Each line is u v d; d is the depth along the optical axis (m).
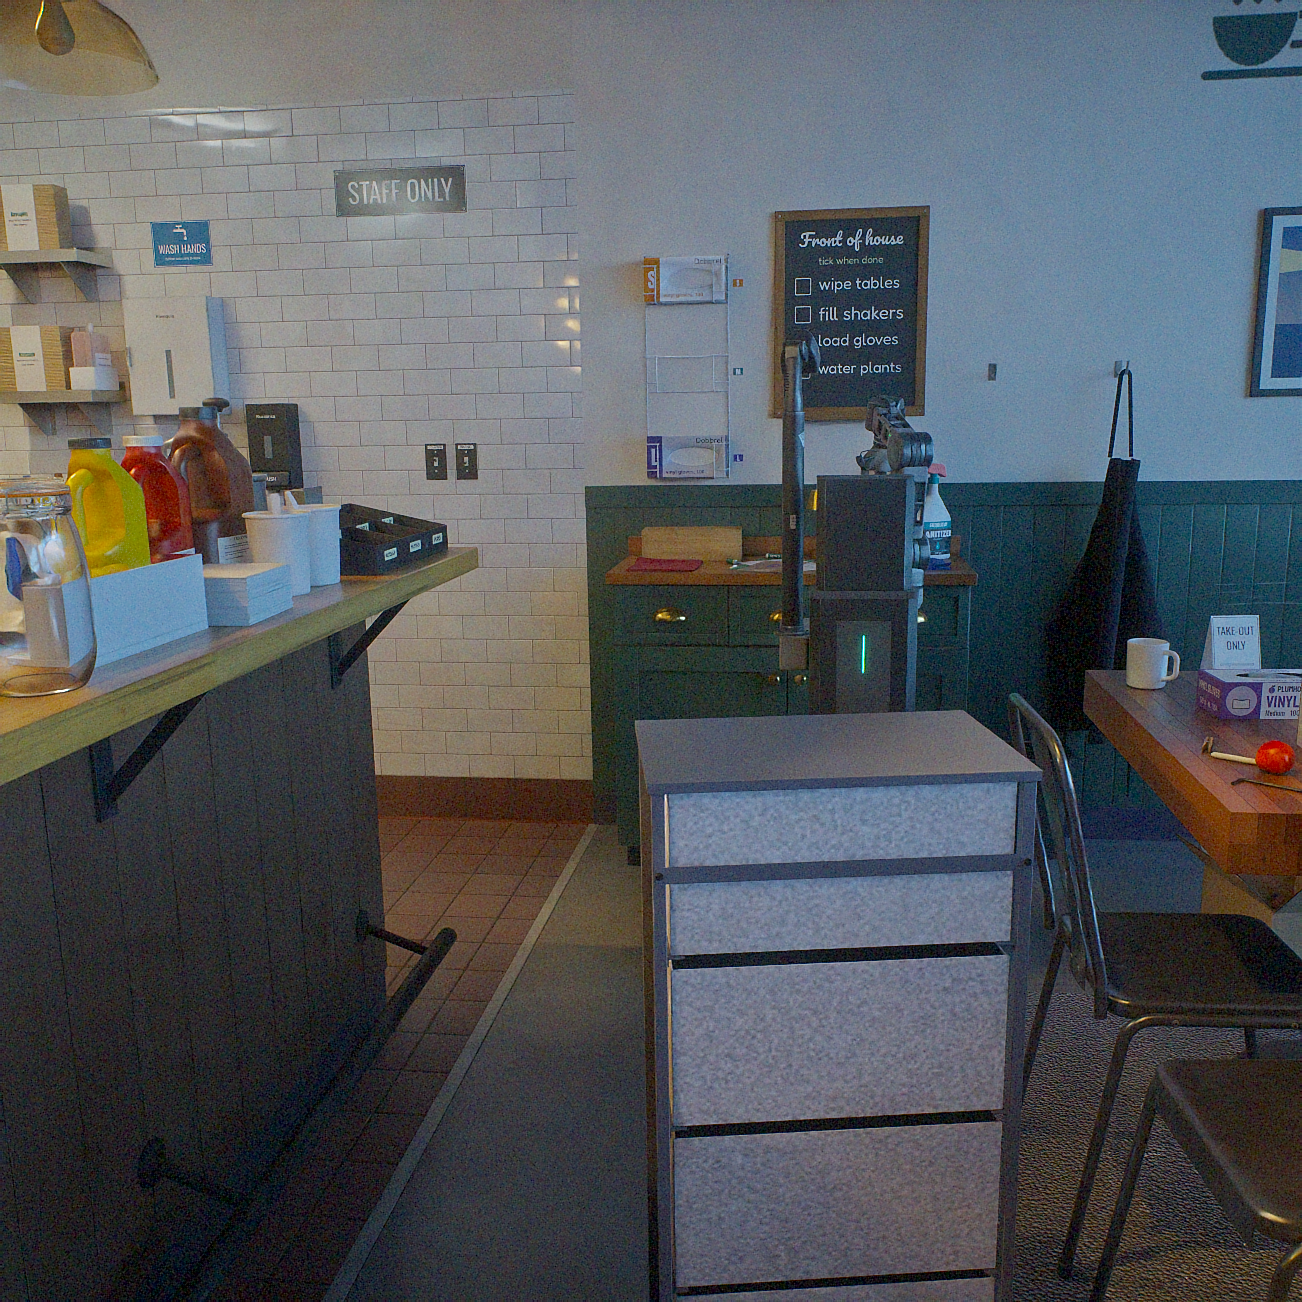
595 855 3.777
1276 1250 1.948
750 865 1.386
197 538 1.870
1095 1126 1.851
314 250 3.811
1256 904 2.926
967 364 3.627
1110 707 2.496
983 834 1.408
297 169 3.768
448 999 2.862
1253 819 1.763
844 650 2.813
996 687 3.806
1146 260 3.507
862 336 3.640
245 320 3.884
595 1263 1.961
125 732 1.732
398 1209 2.102
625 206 3.664
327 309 3.842
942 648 3.394
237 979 2.076
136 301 3.803
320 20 3.672
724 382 3.729
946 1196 1.499
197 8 3.712
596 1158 2.238
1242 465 3.583
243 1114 2.107
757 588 3.408
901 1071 1.461
